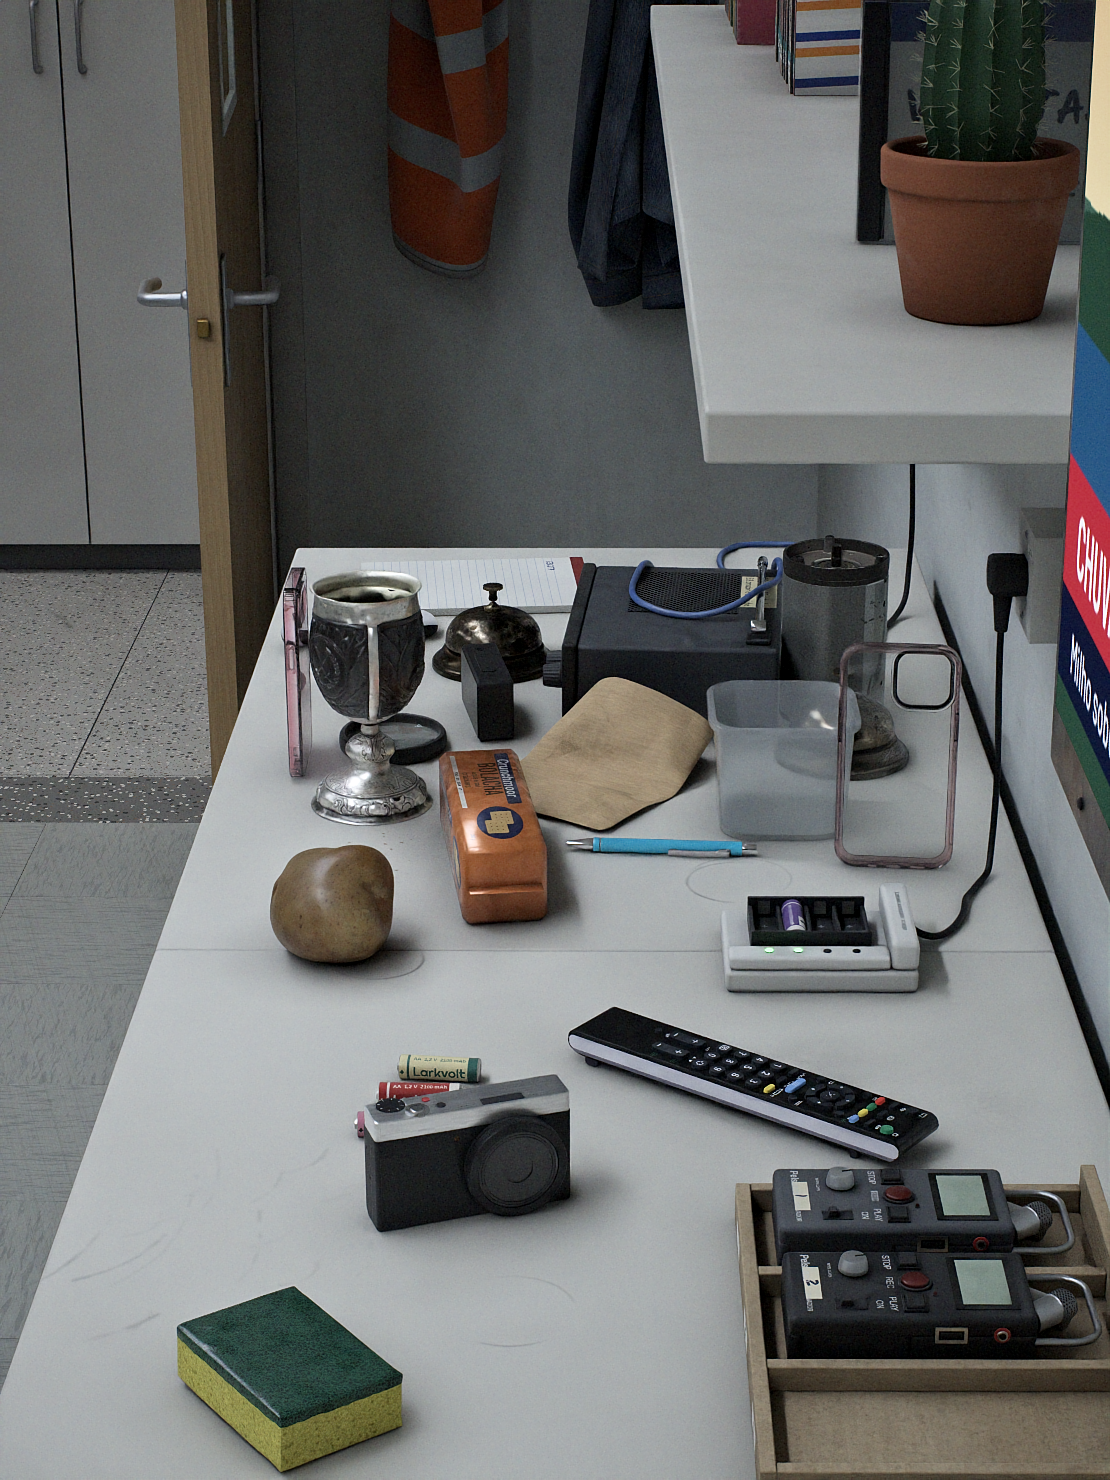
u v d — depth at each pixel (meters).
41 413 5.636
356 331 4.233
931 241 1.282
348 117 4.123
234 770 2.221
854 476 3.675
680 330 4.225
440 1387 1.421
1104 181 0.784
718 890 1.999
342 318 4.226
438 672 2.430
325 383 4.261
